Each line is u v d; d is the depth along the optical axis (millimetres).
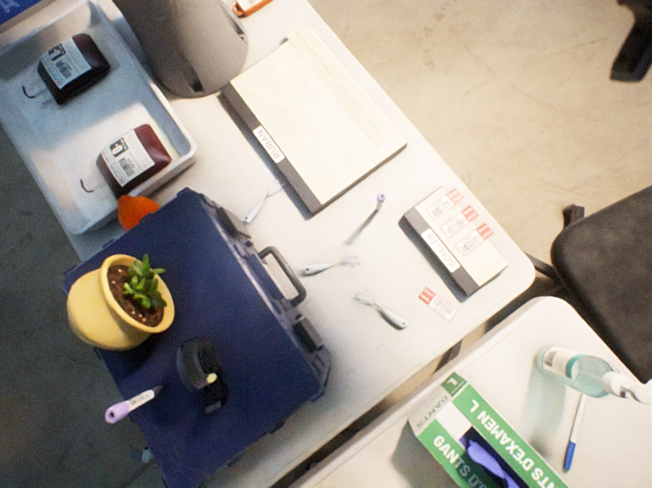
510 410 579
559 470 558
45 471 1326
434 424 515
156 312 444
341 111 678
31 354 1413
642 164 1366
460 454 506
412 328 615
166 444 450
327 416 598
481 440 528
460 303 616
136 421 458
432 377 623
